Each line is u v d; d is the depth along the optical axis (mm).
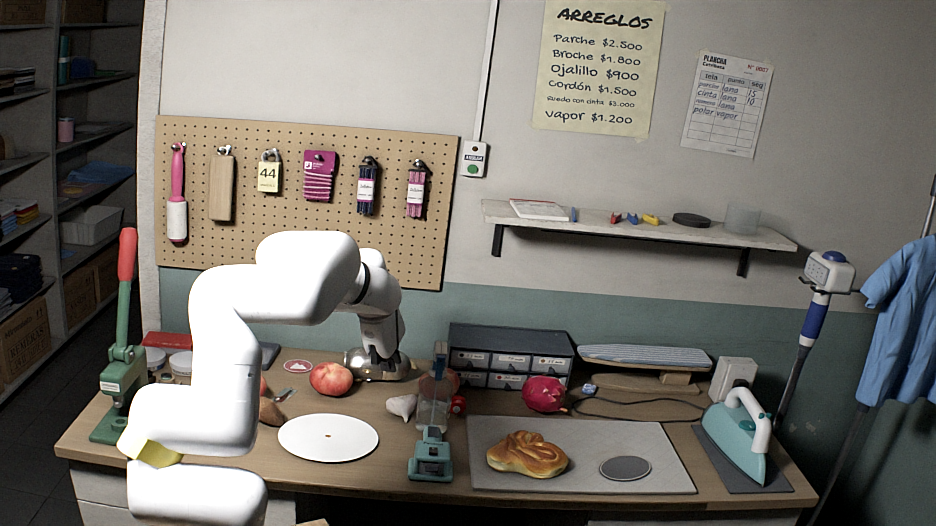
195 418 810
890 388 1508
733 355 1904
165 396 821
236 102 1627
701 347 1891
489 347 1714
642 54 1613
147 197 1690
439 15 1574
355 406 1596
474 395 1706
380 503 2045
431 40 1593
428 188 1698
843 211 1765
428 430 1409
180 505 788
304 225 1720
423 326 1843
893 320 1426
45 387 2926
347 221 1720
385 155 1667
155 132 1626
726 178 1727
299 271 898
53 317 3183
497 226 1740
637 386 1800
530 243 1772
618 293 1826
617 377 1842
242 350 843
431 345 1862
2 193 2956
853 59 1623
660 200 1742
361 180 1630
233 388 831
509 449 1394
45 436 2564
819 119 1677
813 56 1620
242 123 1628
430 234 1738
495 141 1681
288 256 991
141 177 1671
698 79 1635
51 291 3135
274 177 1630
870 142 1700
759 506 1357
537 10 1575
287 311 886
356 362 1675
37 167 2922
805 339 1592
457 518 2073
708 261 1803
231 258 1744
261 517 827
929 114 1674
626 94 1646
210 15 1551
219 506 795
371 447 1428
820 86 1647
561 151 1693
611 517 1384
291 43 1584
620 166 1710
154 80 1589
